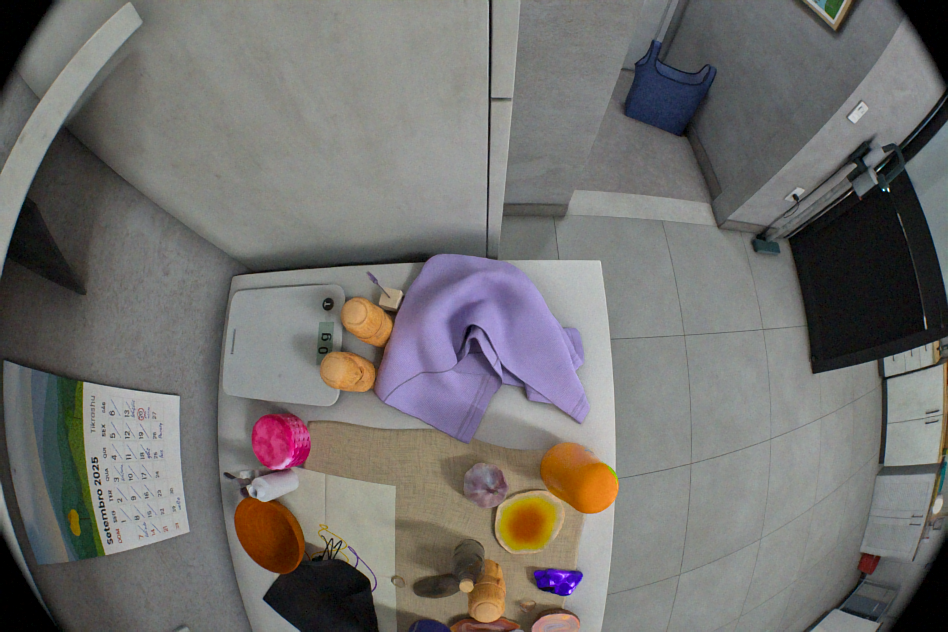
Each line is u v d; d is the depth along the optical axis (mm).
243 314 431
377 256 509
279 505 332
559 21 565
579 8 519
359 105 220
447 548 359
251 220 367
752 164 1089
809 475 1058
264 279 464
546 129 957
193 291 374
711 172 1475
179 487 284
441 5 141
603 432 395
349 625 315
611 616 979
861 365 1191
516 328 408
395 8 140
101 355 195
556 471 299
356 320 340
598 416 401
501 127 257
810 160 779
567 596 332
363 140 261
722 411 1218
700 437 1195
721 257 1419
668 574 1020
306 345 416
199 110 176
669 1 1156
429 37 166
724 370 1268
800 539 939
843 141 580
